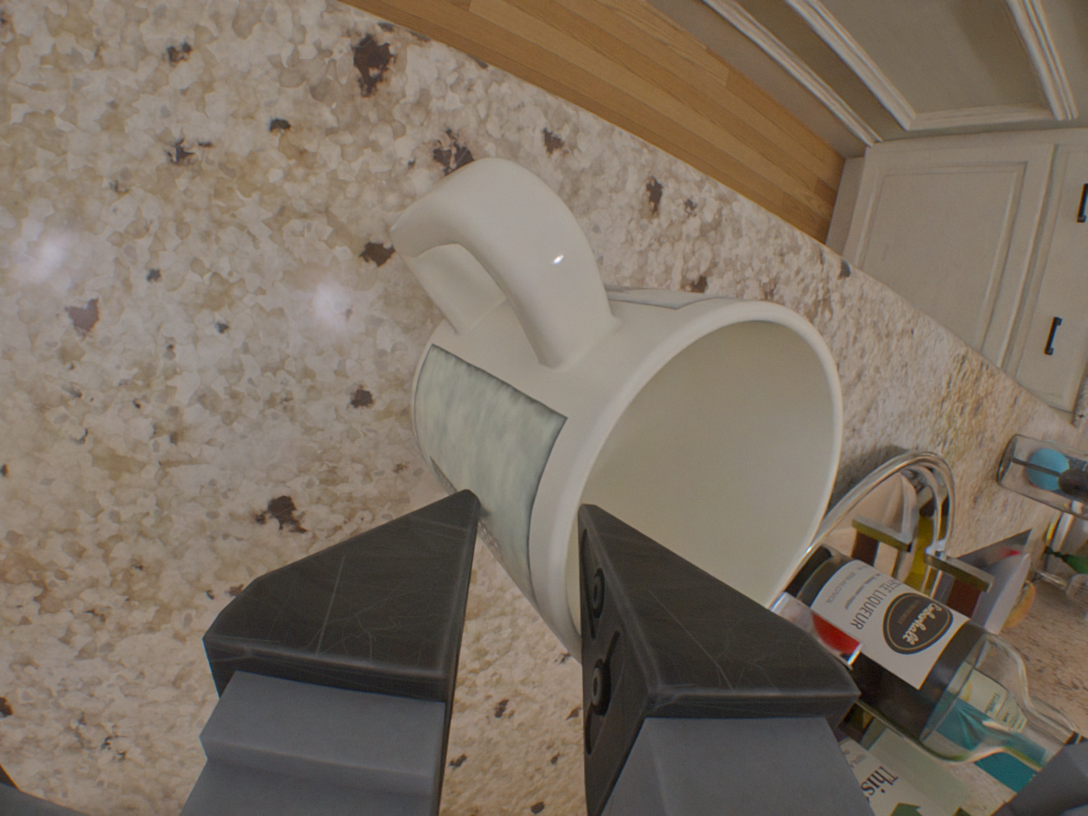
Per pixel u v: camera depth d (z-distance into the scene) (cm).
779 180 147.7
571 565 13.7
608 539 8.9
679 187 17.8
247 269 12.0
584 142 15.5
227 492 13.3
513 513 8.7
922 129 123.3
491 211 7.1
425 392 13.6
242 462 13.3
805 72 120.7
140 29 9.3
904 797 21.8
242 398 12.8
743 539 12.9
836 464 11.2
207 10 9.8
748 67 125.6
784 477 12.4
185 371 11.9
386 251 13.6
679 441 15.6
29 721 11.7
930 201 128.7
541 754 23.5
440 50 12.8
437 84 12.9
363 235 13.2
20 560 10.8
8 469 10.3
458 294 12.5
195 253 11.3
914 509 38.8
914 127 124.7
